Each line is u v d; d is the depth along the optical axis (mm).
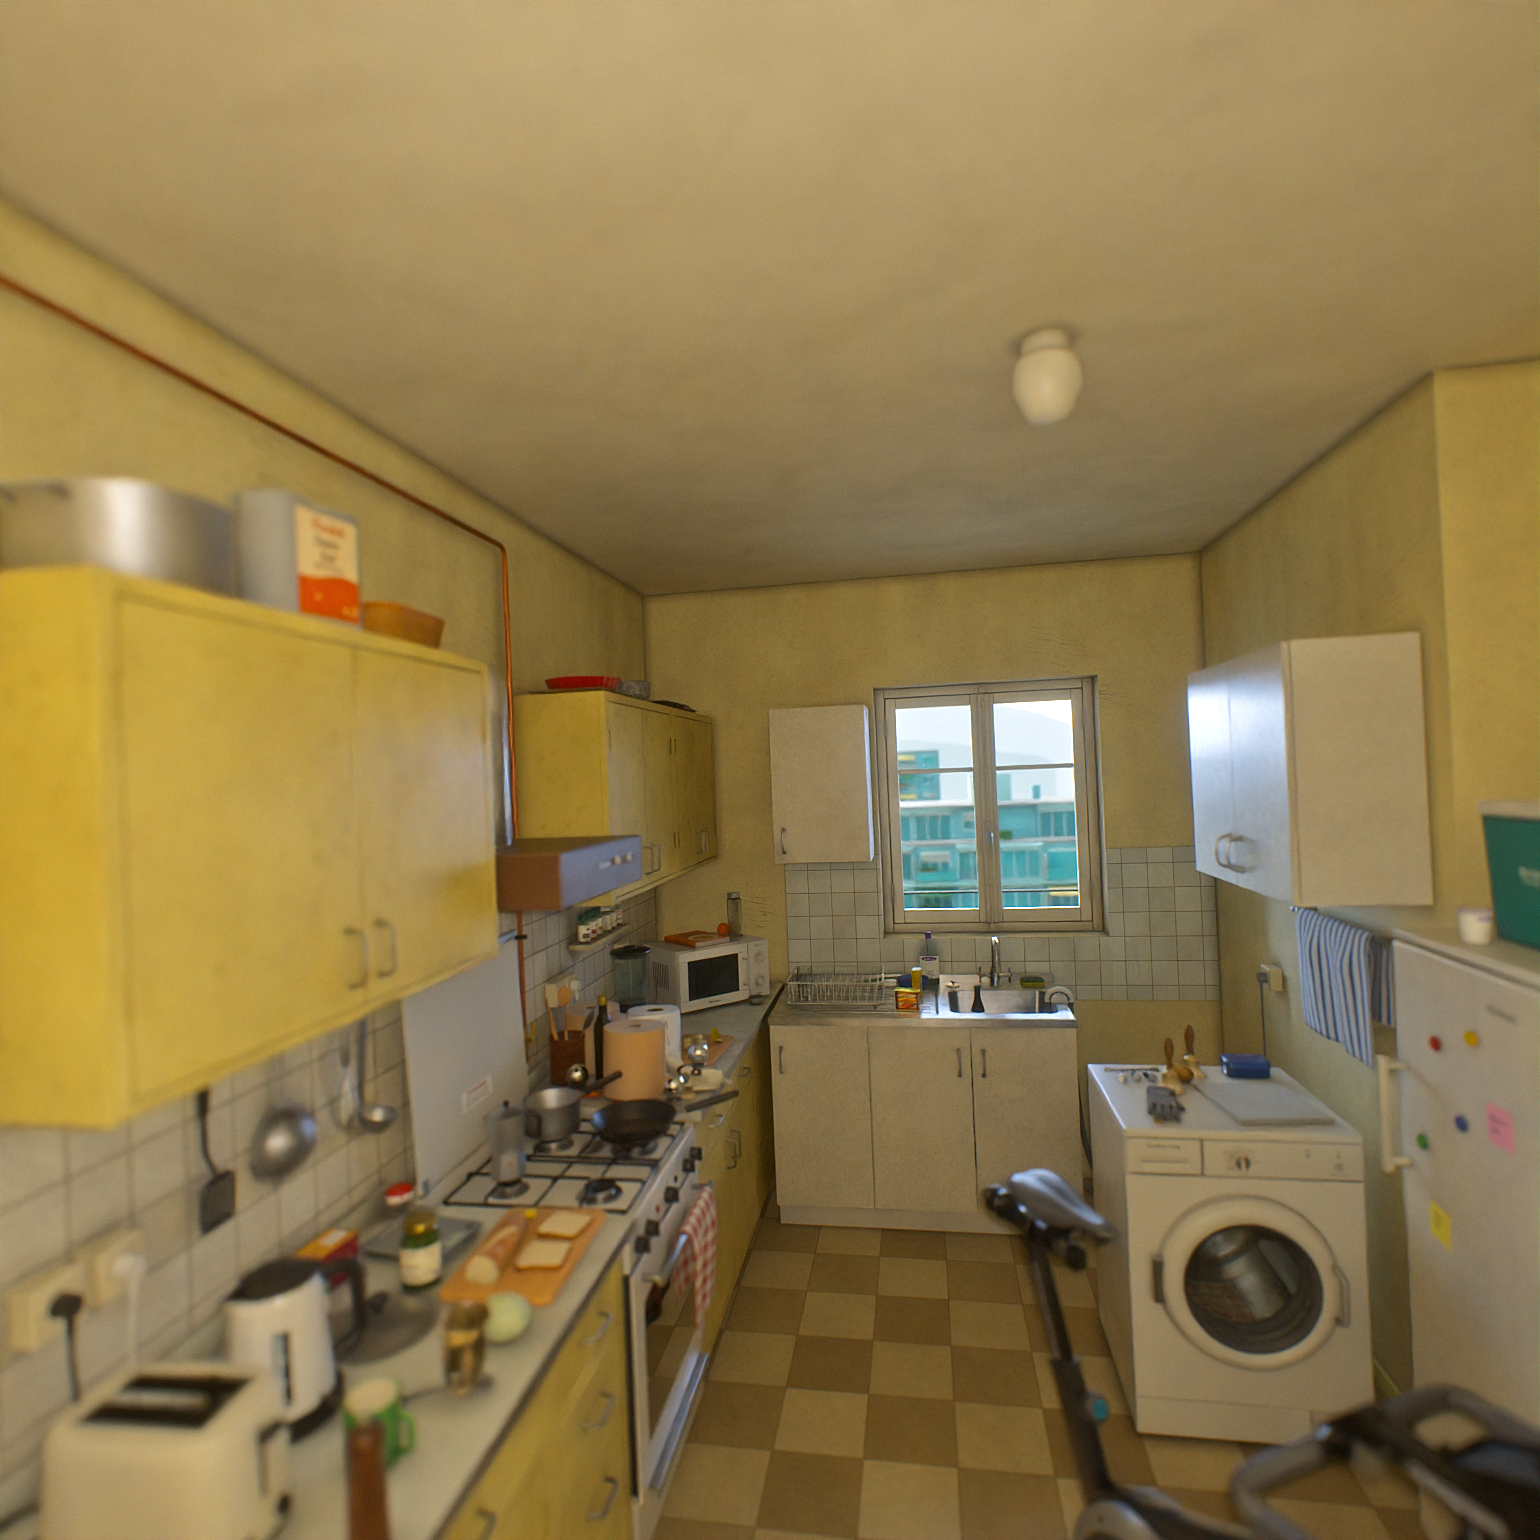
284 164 1248
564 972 3161
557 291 1599
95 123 1159
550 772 2803
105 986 1054
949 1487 2268
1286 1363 2296
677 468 2537
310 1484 1247
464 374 1905
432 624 1907
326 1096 1895
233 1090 1644
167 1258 1488
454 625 2516
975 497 2927
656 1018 2857
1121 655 3900
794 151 1265
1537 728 2052
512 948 2652
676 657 4256
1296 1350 2294
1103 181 1359
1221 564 3574
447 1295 1675
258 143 1206
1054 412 1828
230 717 1260
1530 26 1099
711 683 4226
